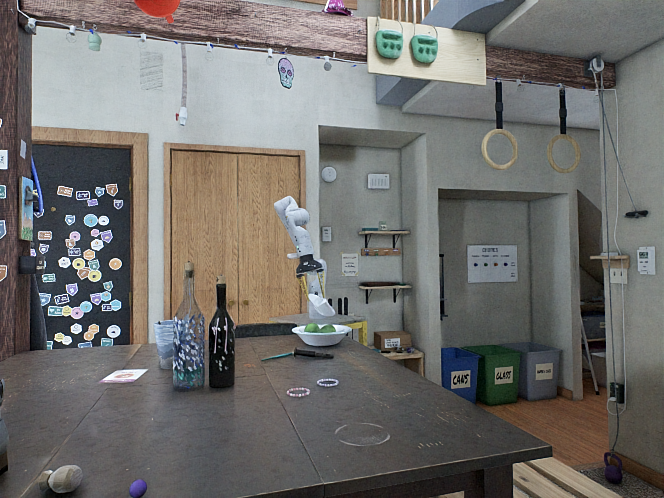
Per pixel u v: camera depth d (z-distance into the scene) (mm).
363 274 3765
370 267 3785
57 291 2699
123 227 2810
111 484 681
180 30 1895
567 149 3773
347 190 3749
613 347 2396
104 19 1815
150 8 1717
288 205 2111
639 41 2293
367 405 1038
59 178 2720
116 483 684
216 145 2967
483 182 3538
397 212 3868
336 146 3734
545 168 3705
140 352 1681
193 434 875
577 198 3902
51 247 2697
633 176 2436
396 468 724
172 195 2896
